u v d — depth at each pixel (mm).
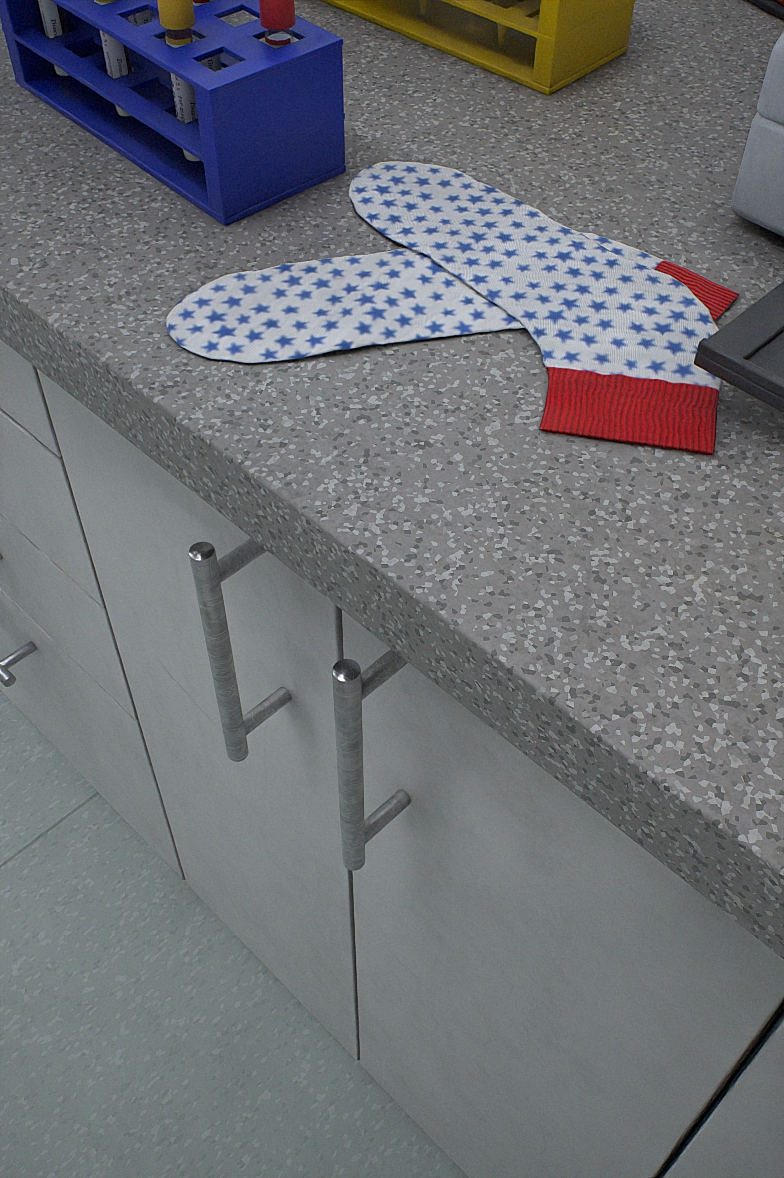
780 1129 493
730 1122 526
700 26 673
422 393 450
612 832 456
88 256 509
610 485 418
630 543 399
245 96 492
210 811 899
